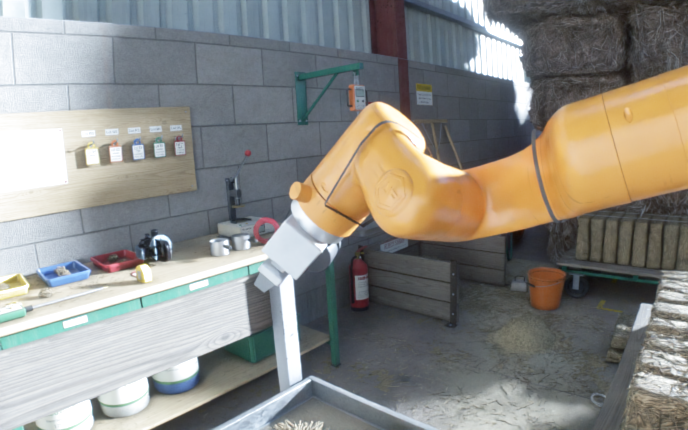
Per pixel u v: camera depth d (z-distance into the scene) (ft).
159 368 2.563
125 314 2.431
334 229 1.492
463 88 16.144
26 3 6.632
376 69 12.226
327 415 3.012
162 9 8.612
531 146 1.283
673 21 11.861
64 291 5.426
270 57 9.476
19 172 5.972
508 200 1.354
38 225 6.277
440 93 14.894
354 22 12.888
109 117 6.971
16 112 5.917
